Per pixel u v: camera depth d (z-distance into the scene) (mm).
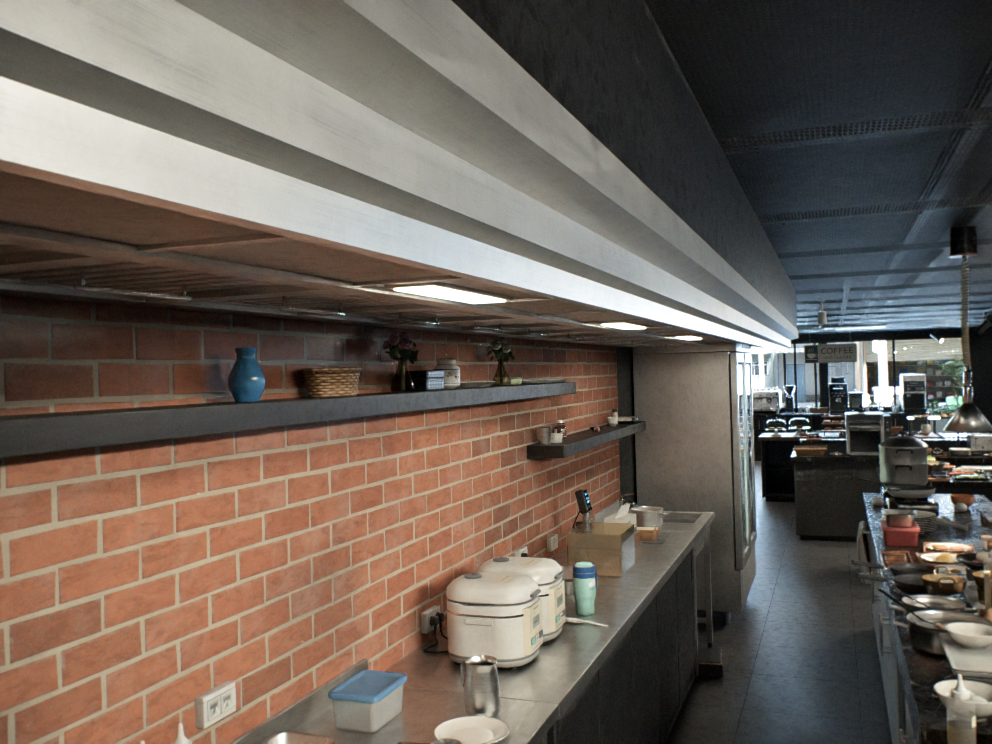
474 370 3796
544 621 3191
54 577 1736
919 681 2448
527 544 4381
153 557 1989
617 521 4792
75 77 451
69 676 1763
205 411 1878
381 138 735
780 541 9579
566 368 5100
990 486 7148
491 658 2614
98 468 1851
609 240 1482
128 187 509
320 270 1505
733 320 3298
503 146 891
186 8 514
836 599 7151
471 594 2956
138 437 1696
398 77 677
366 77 662
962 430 4185
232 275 1438
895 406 17018
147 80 483
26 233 1018
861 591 7380
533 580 3062
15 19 405
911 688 2404
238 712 2257
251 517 2329
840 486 9438
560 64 1034
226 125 553
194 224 1033
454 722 2469
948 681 2274
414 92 711
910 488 5671
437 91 721
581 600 3568
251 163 610
